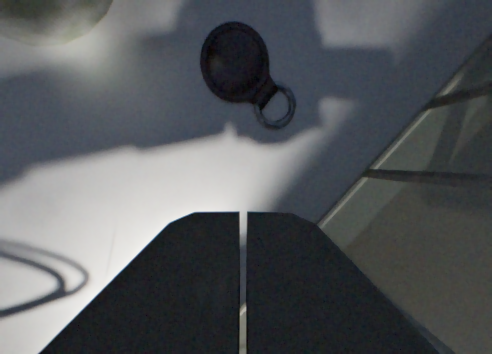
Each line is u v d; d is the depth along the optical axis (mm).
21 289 282
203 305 68
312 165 266
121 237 274
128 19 231
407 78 251
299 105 253
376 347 63
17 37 217
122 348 61
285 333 64
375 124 260
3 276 278
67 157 254
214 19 234
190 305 68
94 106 245
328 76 248
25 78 238
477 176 250
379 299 71
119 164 258
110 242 275
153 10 230
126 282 73
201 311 67
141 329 64
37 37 217
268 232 86
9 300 284
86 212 267
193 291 71
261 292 71
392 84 252
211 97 248
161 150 256
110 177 260
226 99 244
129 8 229
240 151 260
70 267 279
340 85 250
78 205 265
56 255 275
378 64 248
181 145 256
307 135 259
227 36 231
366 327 66
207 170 263
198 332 64
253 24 236
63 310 289
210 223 88
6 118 244
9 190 259
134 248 277
